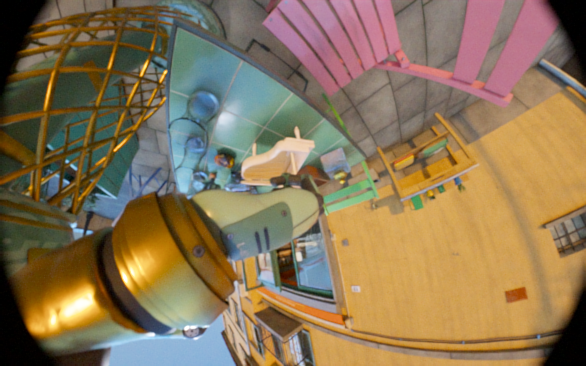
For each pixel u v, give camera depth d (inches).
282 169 10.71
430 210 47.80
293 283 122.58
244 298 149.01
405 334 33.26
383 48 10.17
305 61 12.14
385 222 65.78
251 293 136.41
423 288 38.44
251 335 124.73
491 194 24.74
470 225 30.49
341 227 87.68
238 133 9.76
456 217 36.67
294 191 3.17
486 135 27.22
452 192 40.29
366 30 8.51
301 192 3.27
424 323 29.76
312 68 13.07
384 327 43.06
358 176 73.29
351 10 6.73
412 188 47.27
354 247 76.49
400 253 54.26
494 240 20.05
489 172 26.27
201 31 3.04
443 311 26.19
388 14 6.41
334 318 61.78
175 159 10.26
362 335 49.13
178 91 5.14
